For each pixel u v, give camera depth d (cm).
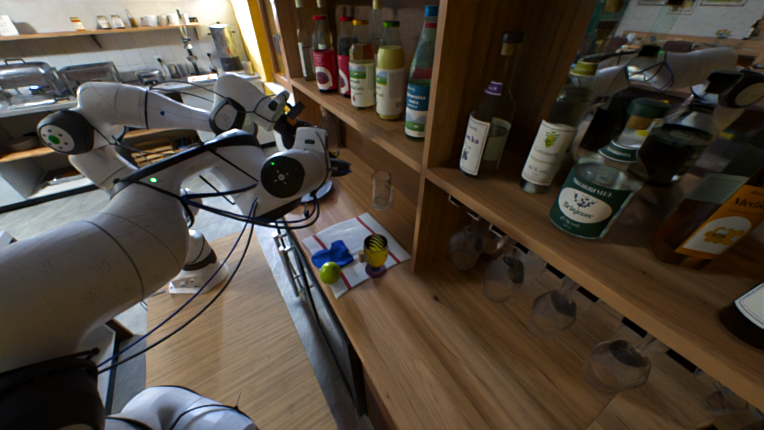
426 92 66.2
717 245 35.9
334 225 108.9
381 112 86.1
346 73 98.9
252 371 86.1
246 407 78.7
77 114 68.4
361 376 96.6
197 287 110.0
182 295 108.5
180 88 279.1
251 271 117.1
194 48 317.3
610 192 38.6
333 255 95.5
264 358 89.1
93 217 28.5
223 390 82.2
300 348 91.4
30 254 23.1
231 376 85.1
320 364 153.3
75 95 258.7
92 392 23.6
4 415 19.0
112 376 148.2
